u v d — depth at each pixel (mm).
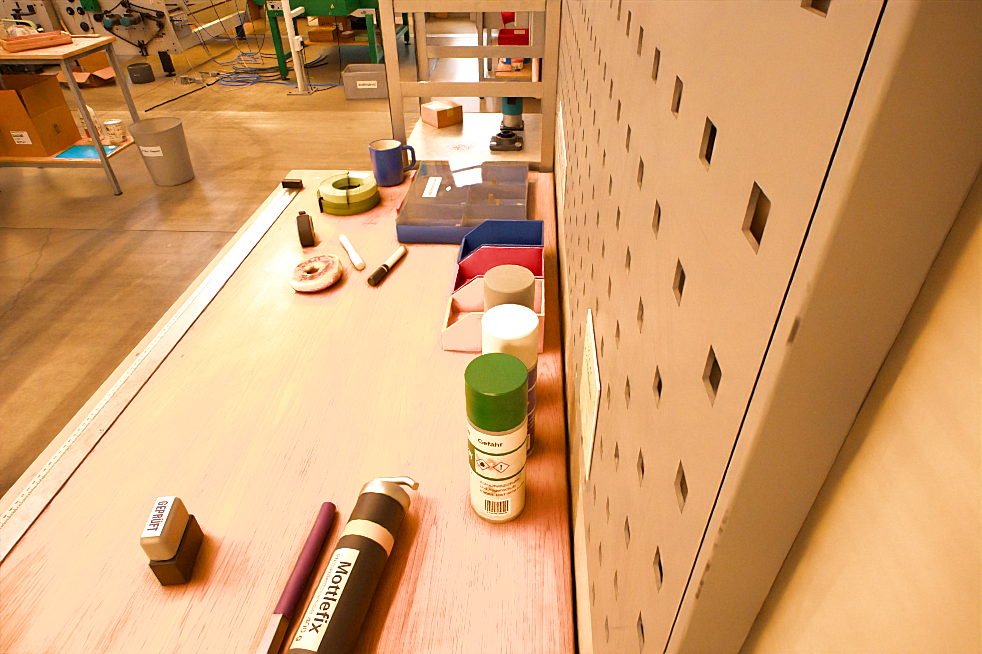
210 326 1008
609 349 289
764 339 100
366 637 582
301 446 785
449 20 8241
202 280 1130
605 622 277
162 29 5685
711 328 129
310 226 1213
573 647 572
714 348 127
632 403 222
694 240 145
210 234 3137
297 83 5621
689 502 142
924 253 80
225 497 721
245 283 1118
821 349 91
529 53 1770
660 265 181
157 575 615
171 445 791
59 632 591
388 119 4681
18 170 3926
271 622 578
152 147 3498
